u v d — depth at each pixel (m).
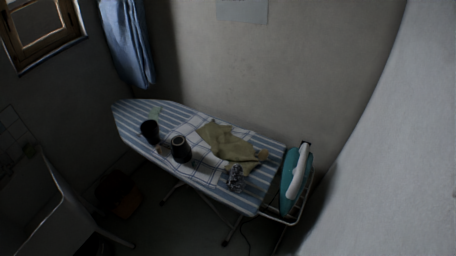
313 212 0.716
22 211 0.692
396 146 0.251
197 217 1.436
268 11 0.523
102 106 1.208
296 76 0.625
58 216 0.577
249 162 0.731
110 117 1.308
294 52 0.571
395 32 0.341
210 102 0.972
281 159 0.756
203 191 0.662
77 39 0.848
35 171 0.765
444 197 0.102
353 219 0.313
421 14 0.200
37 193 0.790
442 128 0.134
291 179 0.623
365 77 0.478
